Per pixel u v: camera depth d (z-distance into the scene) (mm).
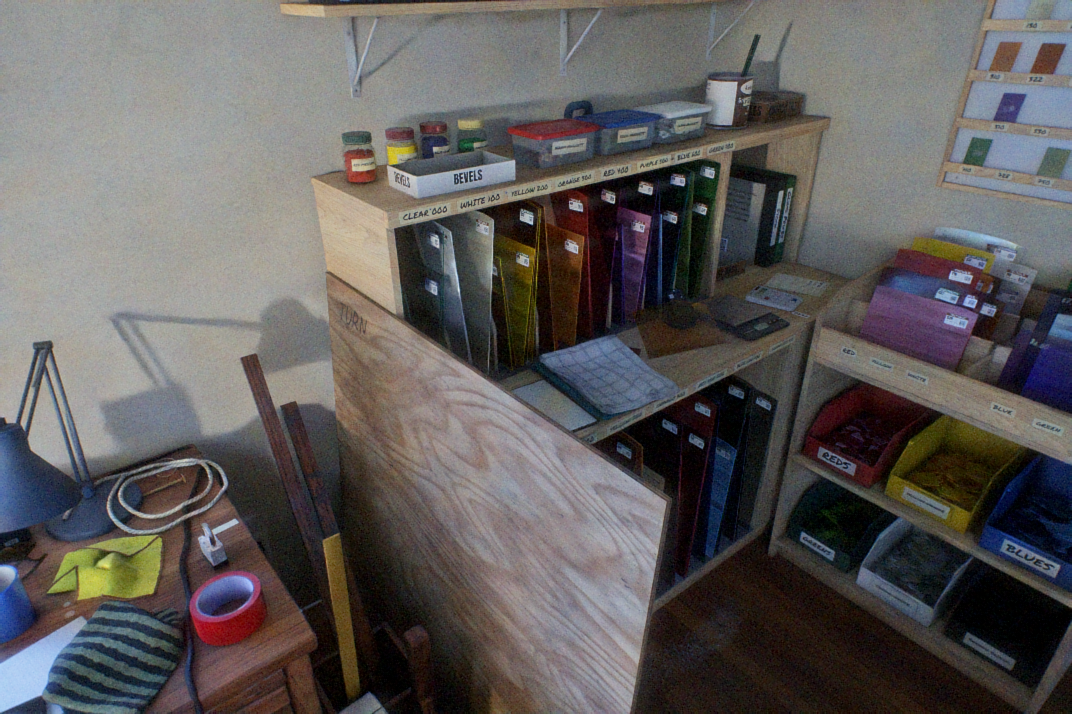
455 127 1767
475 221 1585
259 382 1425
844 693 1884
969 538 1805
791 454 2125
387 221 1323
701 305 2018
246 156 1480
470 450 1296
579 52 1922
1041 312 1849
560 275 1815
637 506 959
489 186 1475
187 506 1412
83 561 1257
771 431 2109
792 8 2158
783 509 2231
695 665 1961
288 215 1583
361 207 1396
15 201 1267
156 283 1463
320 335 1748
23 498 1072
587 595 1104
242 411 1693
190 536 1341
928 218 2034
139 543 1325
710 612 2124
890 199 2101
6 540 1320
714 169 1972
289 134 1518
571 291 1796
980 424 1659
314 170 1582
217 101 1407
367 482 1755
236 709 1130
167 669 1081
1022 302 1859
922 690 1893
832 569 2168
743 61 2340
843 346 1873
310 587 2037
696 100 2292
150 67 1317
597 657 1122
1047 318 1843
